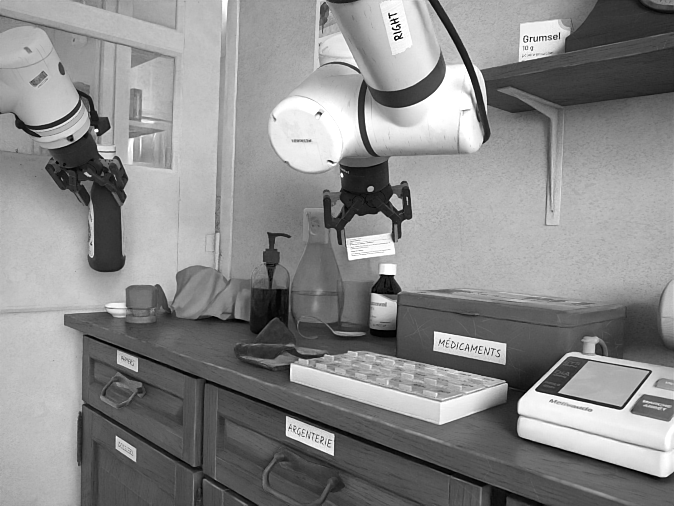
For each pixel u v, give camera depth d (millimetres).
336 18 565
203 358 849
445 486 557
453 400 595
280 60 1452
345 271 1286
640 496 427
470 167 1058
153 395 989
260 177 1509
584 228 909
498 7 1017
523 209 984
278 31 1459
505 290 1007
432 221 1119
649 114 841
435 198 1114
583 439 498
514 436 555
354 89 693
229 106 1598
